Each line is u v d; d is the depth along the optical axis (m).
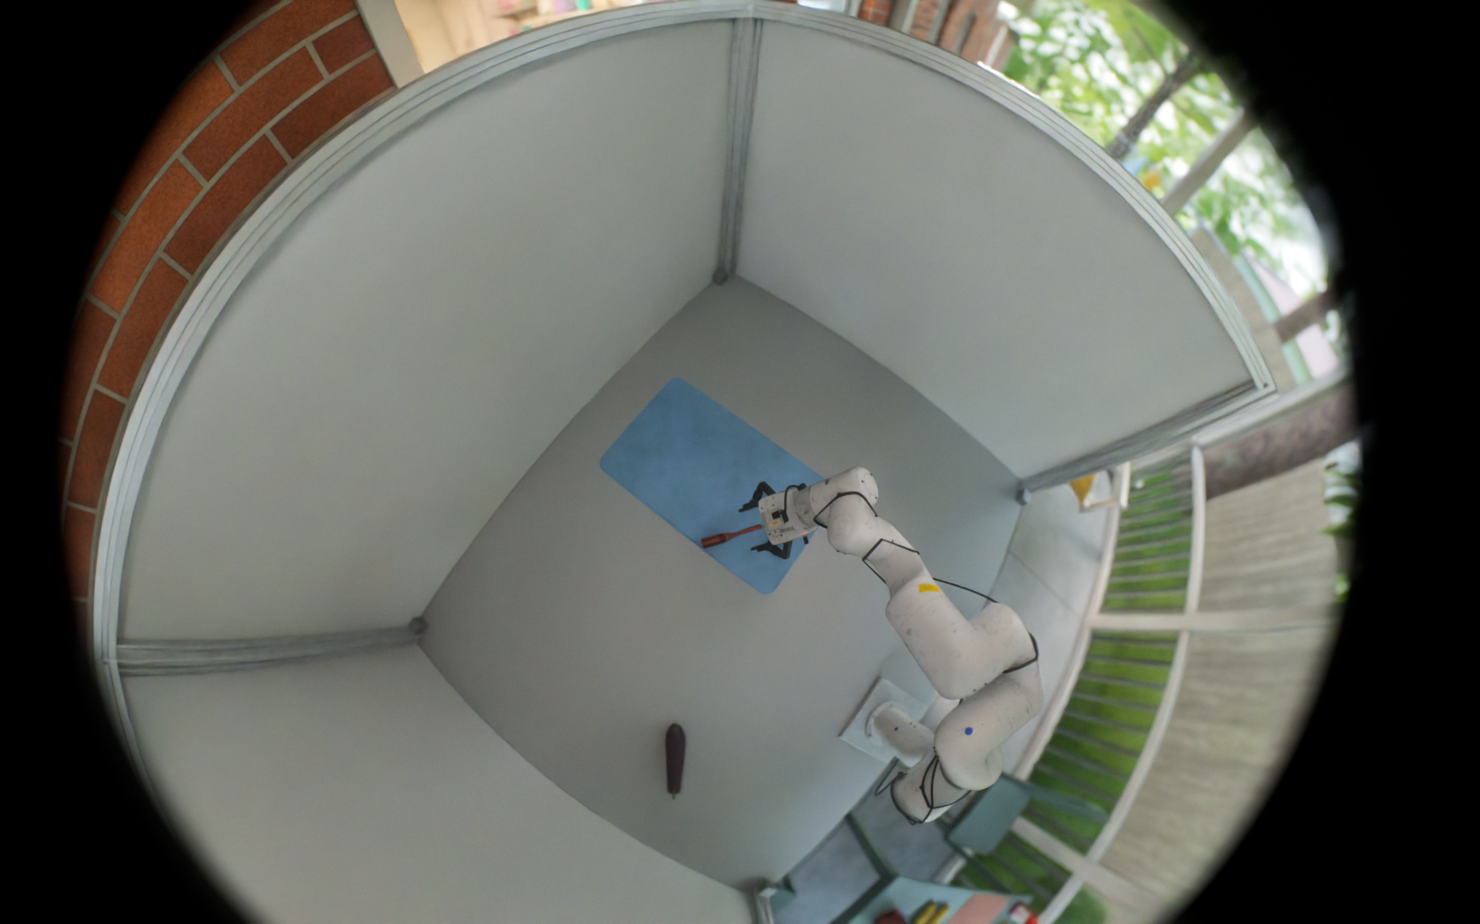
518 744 0.682
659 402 0.954
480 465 0.708
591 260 0.616
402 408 0.446
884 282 0.768
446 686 0.695
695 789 0.668
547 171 0.397
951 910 0.518
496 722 0.695
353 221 0.222
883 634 0.789
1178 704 1.086
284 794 0.145
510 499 0.871
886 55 0.316
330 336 0.277
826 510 0.583
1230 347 0.186
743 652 0.778
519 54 0.206
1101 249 0.327
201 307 0.098
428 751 0.470
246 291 0.148
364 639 0.545
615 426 0.934
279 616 0.325
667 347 1.008
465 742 0.576
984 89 0.256
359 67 0.136
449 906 0.192
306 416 0.292
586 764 0.678
